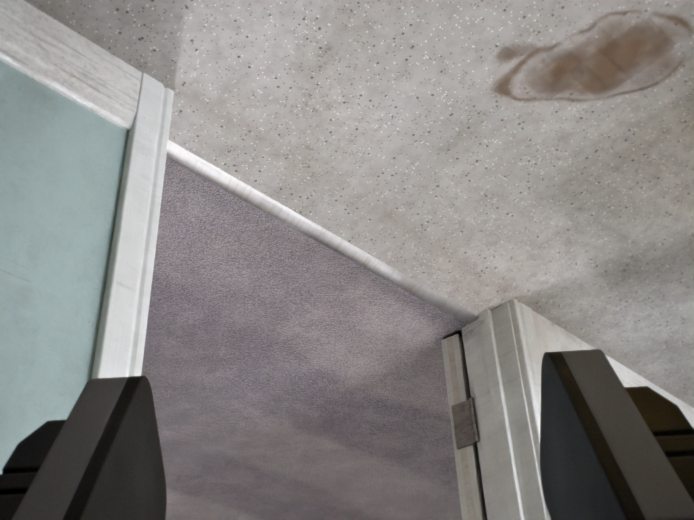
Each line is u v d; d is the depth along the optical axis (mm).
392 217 1733
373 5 1350
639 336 2102
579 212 1744
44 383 1060
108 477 97
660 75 1480
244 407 2290
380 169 1628
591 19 1386
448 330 2049
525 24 1388
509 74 1463
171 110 1439
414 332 2050
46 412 1043
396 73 1454
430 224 1754
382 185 1661
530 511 1704
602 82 1484
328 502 2775
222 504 2755
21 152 1200
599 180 1674
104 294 1184
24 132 1220
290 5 1344
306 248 1796
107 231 1242
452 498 2789
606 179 1673
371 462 2568
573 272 1896
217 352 2083
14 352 1051
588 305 1994
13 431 1003
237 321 1987
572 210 1738
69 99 1311
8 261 1104
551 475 115
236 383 2195
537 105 1521
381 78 1461
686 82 1494
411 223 1749
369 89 1478
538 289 1939
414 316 2000
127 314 1175
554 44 1421
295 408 2304
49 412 1046
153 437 118
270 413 2320
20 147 1203
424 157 1608
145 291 1217
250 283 1880
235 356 2099
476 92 1493
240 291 1900
